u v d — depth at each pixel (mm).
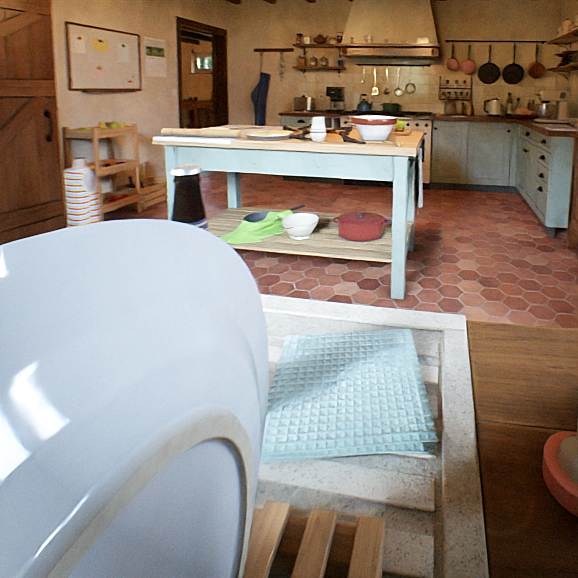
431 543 232
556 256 2649
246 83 5204
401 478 274
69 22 2912
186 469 99
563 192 2930
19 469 58
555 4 4541
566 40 3918
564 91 3705
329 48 4990
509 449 301
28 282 68
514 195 4233
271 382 366
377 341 420
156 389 88
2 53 2365
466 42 4736
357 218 2364
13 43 2421
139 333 89
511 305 2026
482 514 249
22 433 60
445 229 3155
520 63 4669
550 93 3722
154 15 3841
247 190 4208
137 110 3671
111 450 74
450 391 358
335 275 2329
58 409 66
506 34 4658
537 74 4537
